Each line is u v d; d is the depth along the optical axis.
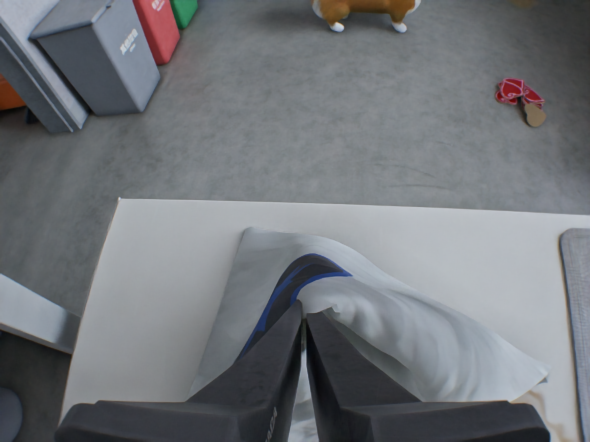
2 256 1.273
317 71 1.531
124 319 0.317
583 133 1.244
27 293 0.294
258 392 0.072
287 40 1.667
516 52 1.505
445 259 0.311
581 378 0.241
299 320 0.106
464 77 1.439
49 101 1.376
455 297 0.294
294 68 1.557
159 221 0.363
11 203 1.406
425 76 1.458
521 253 0.304
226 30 1.777
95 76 1.338
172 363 0.294
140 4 1.368
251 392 0.072
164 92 1.589
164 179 1.342
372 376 0.077
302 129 1.378
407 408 0.055
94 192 1.359
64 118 1.488
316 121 1.390
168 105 1.540
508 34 1.578
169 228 0.357
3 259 1.266
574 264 0.288
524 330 0.272
